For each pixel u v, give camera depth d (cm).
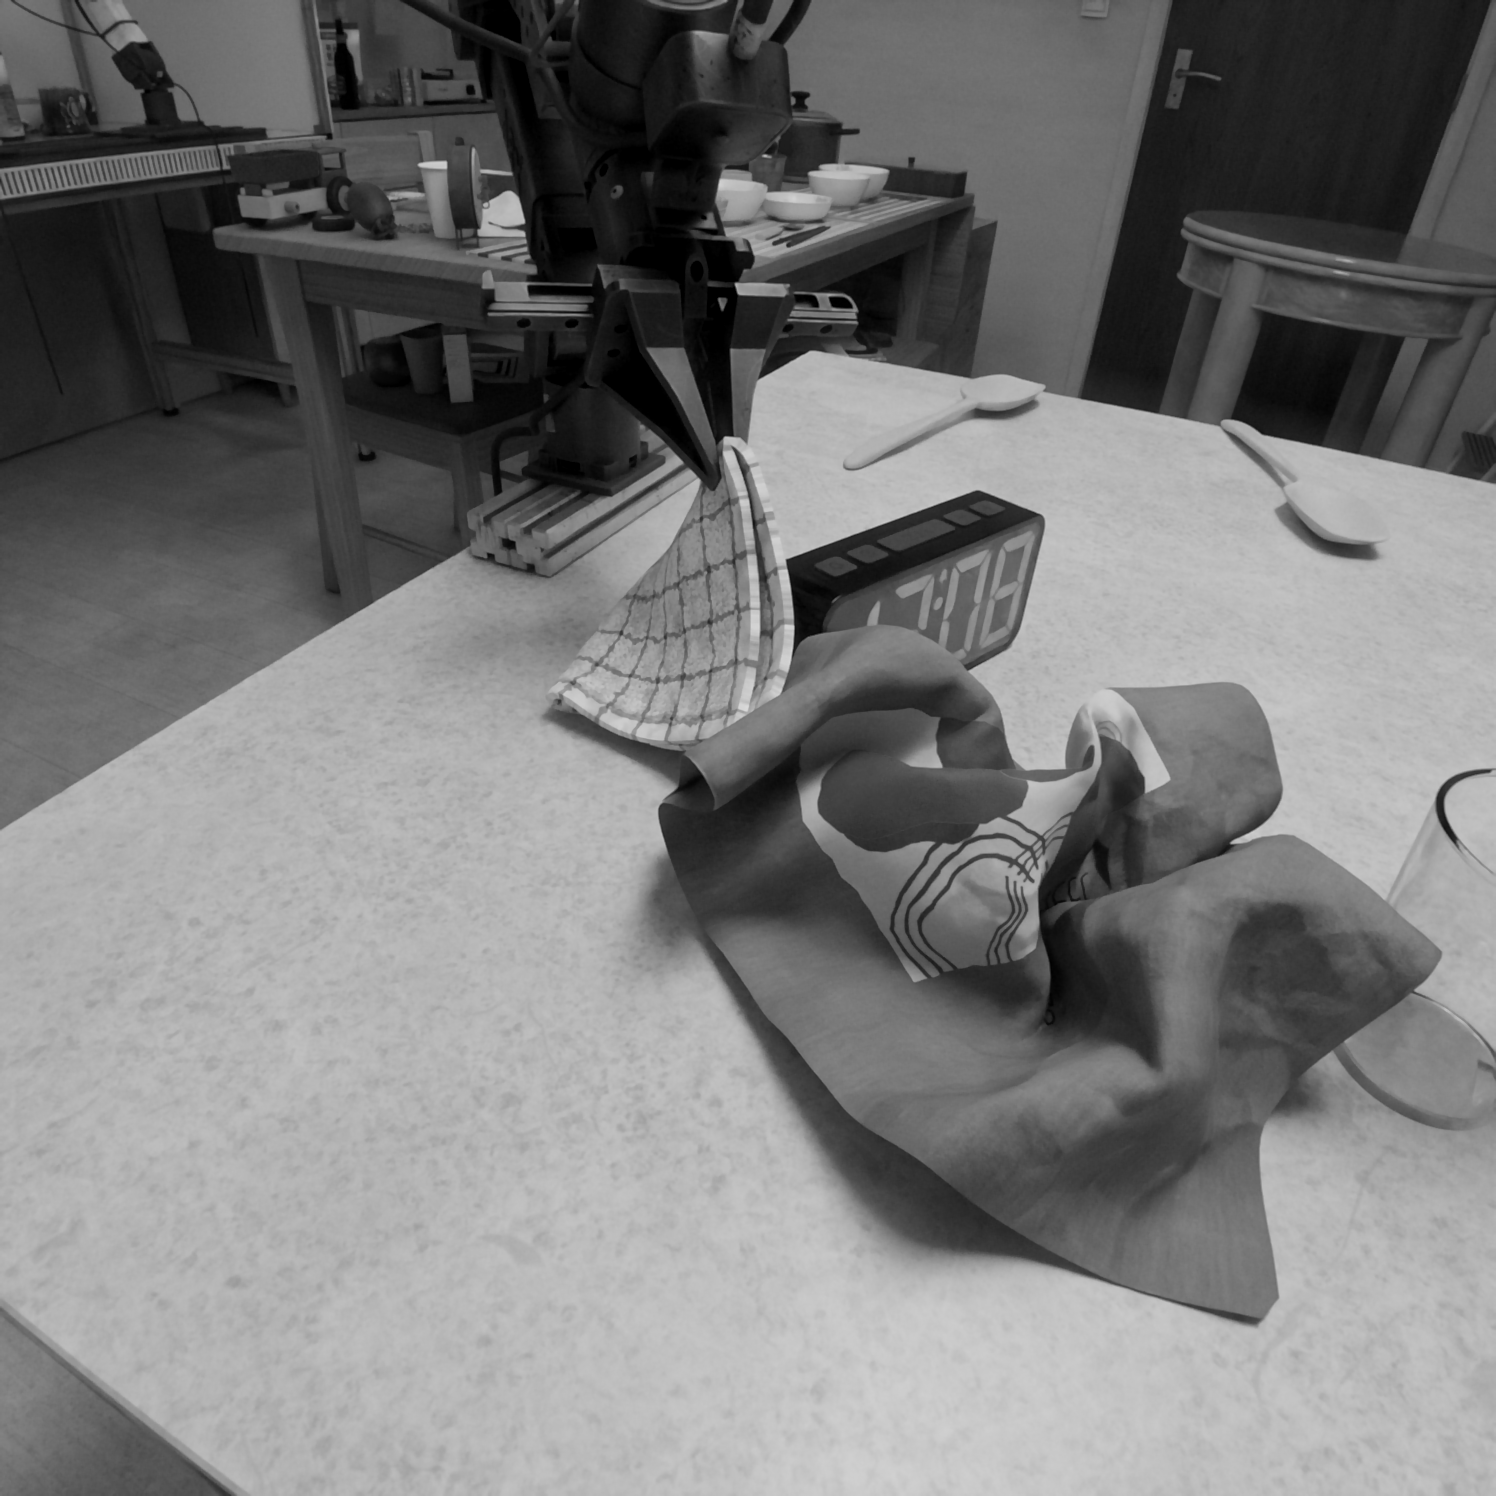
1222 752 33.8
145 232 266.4
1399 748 47.3
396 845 38.2
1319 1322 24.9
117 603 191.6
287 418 285.0
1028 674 51.1
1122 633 55.3
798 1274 25.6
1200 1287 25.4
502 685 47.8
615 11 35.0
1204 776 33.1
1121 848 33.8
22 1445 76.3
